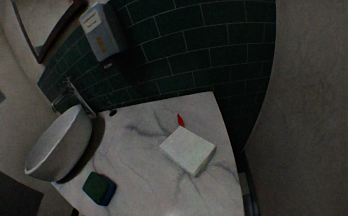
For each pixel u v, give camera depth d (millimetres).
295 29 144
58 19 210
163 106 421
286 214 149
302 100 190
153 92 448
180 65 361
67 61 359
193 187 173
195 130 288
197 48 314
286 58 227
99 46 247
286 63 234
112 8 220
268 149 403
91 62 367
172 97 456
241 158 780
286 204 175
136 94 463
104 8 188
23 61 335
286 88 262
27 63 352
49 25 216
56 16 199
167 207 150
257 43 260
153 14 252
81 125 303
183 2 221
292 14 127
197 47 312
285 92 271
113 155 290
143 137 322
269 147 396
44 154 271
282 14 163
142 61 361
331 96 83
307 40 119
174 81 405
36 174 128
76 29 265
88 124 356
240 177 656
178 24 269
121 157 278
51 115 697
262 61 296
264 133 452
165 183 194
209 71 362
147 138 314
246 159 681
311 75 140
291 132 246
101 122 469
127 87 442
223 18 236
